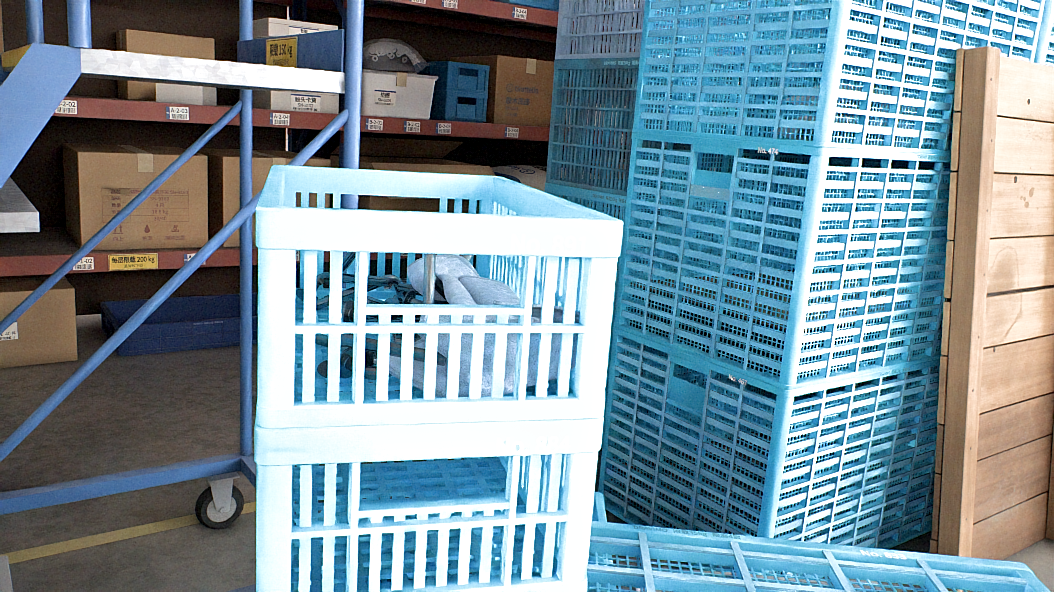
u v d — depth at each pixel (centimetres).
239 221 114.2
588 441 48.8
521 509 61.0
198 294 346.1
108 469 200.0
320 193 69.8
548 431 47.9
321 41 124.3
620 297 186.5
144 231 278.0
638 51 210.2
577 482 49.3
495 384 47.2
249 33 158.2
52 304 269.8
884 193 155.2
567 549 50.1
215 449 215.6
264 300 42.4
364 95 311.4
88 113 255.9
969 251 159.1
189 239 286.7
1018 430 184.9
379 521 47.2
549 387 52.8
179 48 297.9
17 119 97.3
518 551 55.0
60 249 268.6
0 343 263.1
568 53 234.8
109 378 262.8
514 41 408.5
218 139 337.7
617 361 189.6
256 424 44.4
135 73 104.0
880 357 168.2
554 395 48.5
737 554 83.0
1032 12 175.5
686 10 180.2
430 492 62.9
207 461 171.8
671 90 170.0
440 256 66.3
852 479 171.0
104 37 306.7
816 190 143.6
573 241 45.7
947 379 164.2
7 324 145.5
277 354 43.0
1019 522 189.2
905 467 185.3
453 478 65.3
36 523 173.1
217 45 329.9
